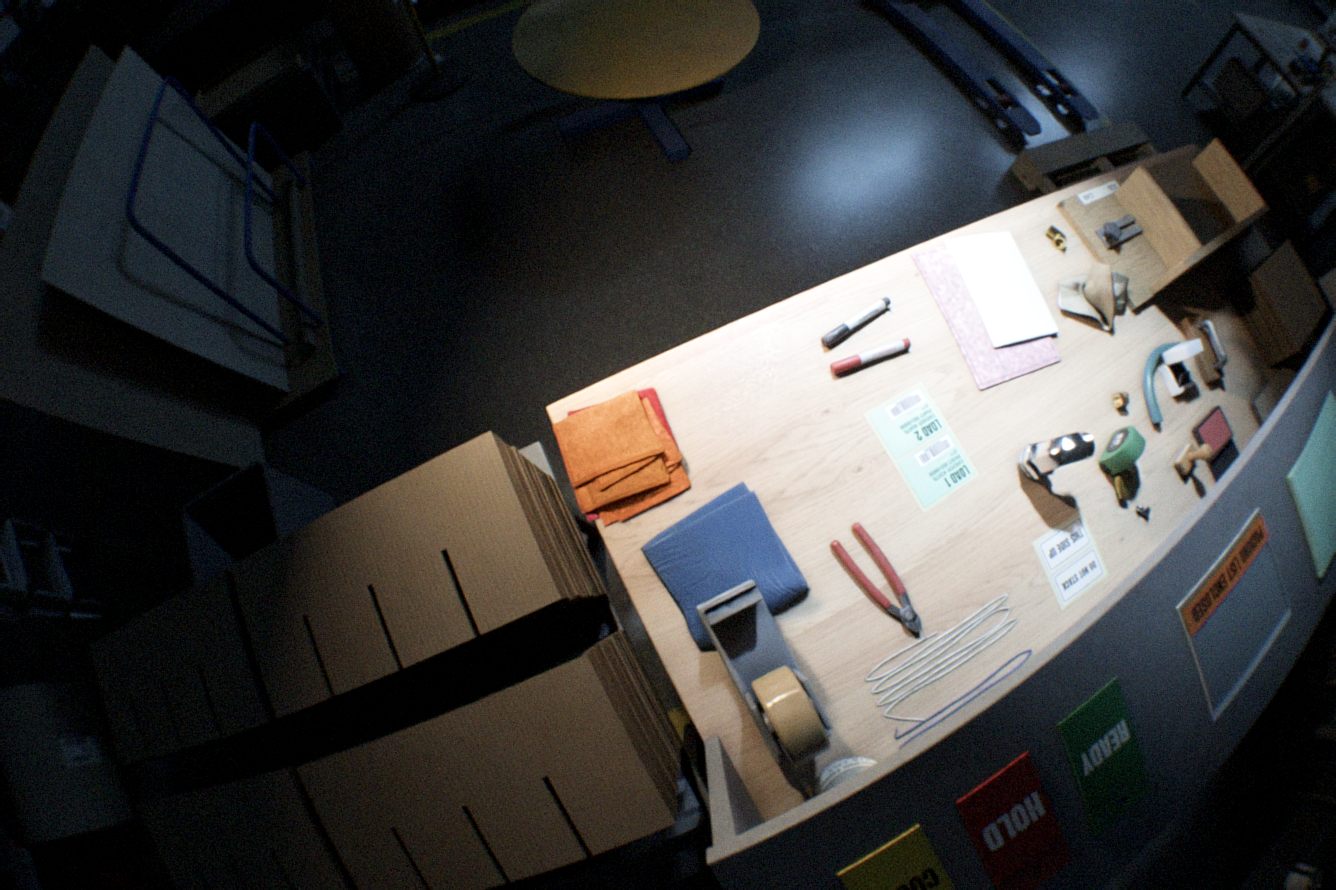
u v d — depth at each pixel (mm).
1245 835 1137
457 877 431
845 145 2034
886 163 2011
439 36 2291
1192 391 811
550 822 458
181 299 1204
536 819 458
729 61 1575
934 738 341
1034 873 296
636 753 484
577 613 812
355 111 2128
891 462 767
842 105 2110
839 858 310
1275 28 1748
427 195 1947
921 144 2054
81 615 1218
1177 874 1137
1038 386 806
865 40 2273
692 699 668
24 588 912
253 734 607
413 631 514
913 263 869
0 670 1169
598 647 582
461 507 555
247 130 1797
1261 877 884
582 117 1976
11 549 951
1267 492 389
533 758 479
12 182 2407
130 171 1023
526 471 671
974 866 303
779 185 1959
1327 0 4674
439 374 1718
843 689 672
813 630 697
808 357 813
